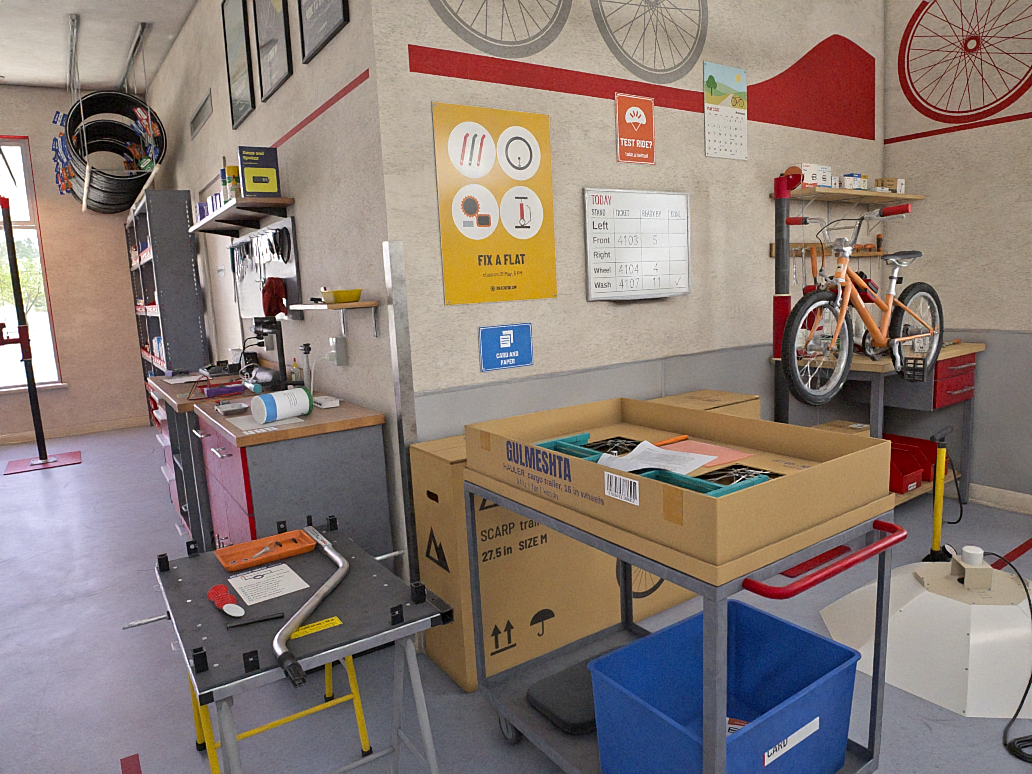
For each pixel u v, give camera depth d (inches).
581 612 97.75
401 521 98.72
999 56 131.85
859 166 149.08
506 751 76.52
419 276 92.62
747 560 47.44
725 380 130.33
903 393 137.04
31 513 174.28
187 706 87.50
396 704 64.81
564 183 104.55
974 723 75.73
